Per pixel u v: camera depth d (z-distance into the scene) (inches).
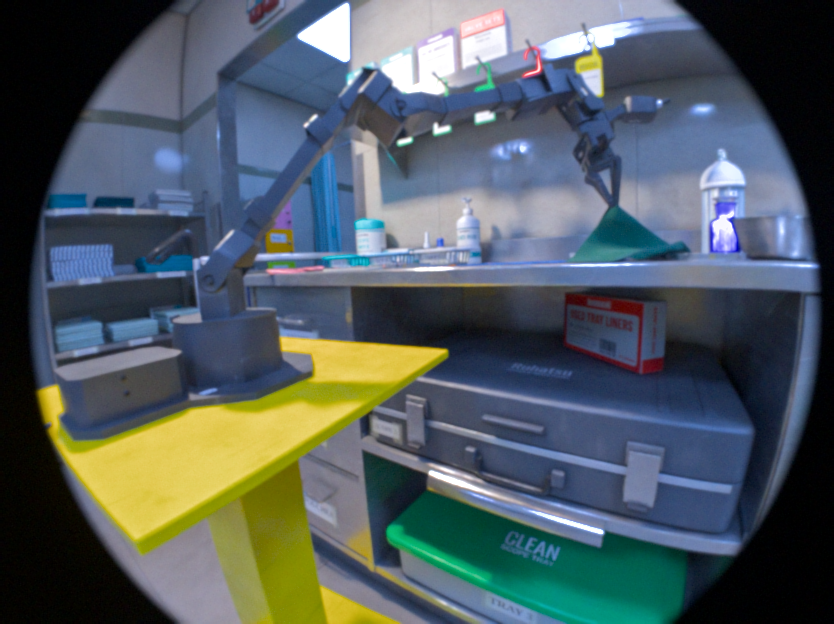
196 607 29.58
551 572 24.59
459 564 26.22
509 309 41.40
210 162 80.42
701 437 15.53
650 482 16.74
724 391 19.21
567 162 36.11
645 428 17.05
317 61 123.59
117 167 76.82
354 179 53.54
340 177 181.25
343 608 31.05
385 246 48.91
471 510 32.63
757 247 16.77
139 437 10.41
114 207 63.91
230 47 71.04
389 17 45.92
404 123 17.78
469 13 39.35
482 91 18.19
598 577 23.51
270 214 15.99
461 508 33.00
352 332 28.72
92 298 74.57
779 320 15.43
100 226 75.02
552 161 36.97
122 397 11.11
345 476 32.53
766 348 17.36
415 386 25.46
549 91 19.74
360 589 33.91
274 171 148.78
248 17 66.05
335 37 109.29
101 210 59.97
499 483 22.06
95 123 69.97
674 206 31.03
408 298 34.94
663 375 22.81
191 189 88.42
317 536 40.21
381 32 47.07
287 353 20.17
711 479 15.36
